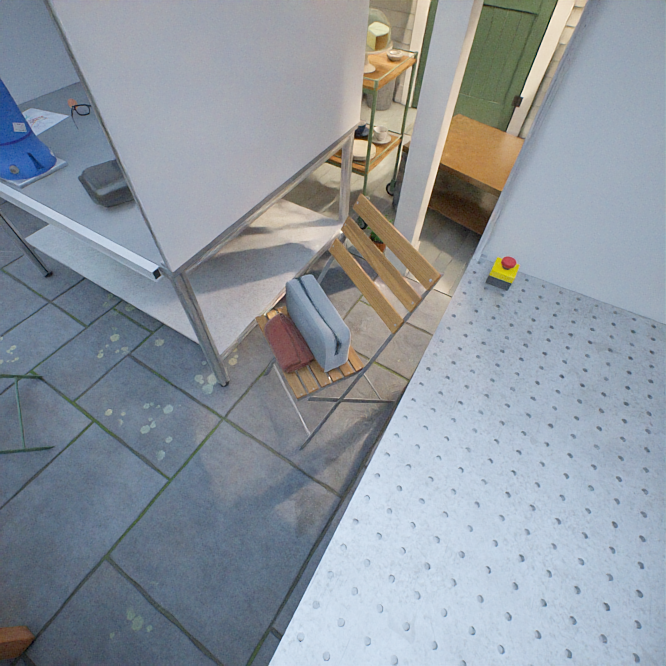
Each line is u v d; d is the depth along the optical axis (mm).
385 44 1749
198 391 1693
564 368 943
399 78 3389
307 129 1343
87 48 659
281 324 1284
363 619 634
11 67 1605
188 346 1837
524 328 1016
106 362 1772
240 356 1809
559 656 611
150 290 1739
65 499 1411
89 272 1799
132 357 1797
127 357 1791
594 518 737
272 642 1178
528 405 879
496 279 1086
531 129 852
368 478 772
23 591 1241
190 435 1571
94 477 1461
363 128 2277
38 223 2364
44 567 1283
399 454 803
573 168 882
